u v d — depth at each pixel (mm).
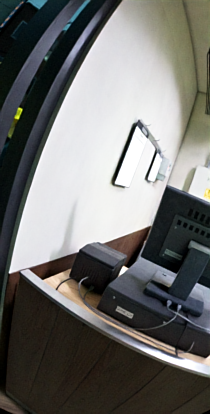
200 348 456
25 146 504
